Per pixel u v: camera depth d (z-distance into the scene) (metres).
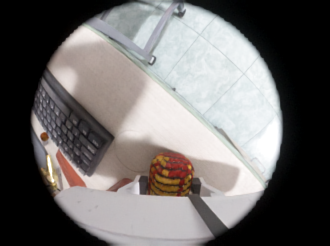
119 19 0.783
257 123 0.722
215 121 0.813
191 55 0.730
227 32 0.613
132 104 0.146
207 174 0.143
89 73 0.152
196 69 0.749
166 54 0.776
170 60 0.781
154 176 0.111
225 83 0.719
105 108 0.161
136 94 0.140
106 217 0.064
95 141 0.161
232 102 0.740
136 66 0.130
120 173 0.193
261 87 0.649
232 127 0.787
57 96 0.163
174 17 0.680
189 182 0.109
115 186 0.190
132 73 0.133
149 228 0.058
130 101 0.145
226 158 0.129
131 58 0.129
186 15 0.652
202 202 0.076
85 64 0.149
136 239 0.052
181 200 0.082
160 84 0.128
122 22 0.786
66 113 0.165
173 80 0.817
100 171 0.209
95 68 0.146
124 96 0.146
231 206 0.071
